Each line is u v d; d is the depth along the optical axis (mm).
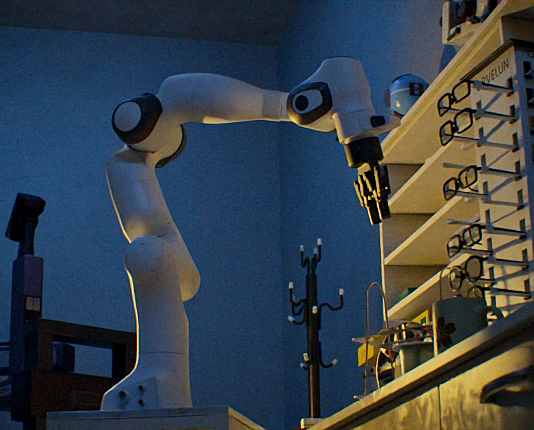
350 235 4637
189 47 5962
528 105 2334
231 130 5877
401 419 2132
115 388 2537
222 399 5468
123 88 5819
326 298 4922
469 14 3105
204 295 5598
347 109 2513
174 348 2548
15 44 5764
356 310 4506
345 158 4759
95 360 5393
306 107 2542
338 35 4949
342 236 4743
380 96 4354
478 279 2230
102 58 5842
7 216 5501
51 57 5785
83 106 5746
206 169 5788
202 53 5968
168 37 5952
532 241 2243
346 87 2516
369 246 4393
